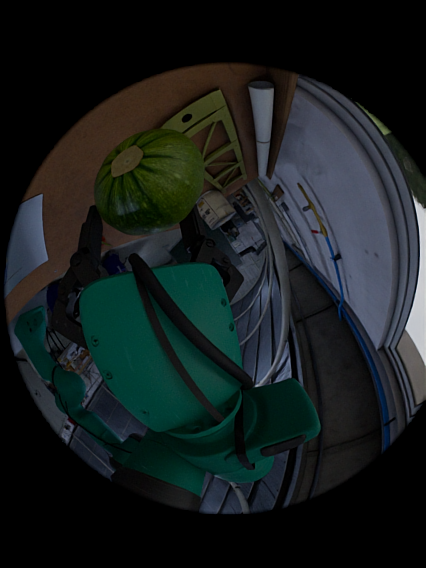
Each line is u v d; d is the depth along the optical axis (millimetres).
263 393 87
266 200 747
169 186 50
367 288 344
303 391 71
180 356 59
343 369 530
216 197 505
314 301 1247
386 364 203
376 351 301
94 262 57
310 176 335
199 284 80
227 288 112
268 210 772
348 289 573
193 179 58
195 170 55
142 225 62
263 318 4640
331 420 309
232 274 120
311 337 946
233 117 111
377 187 88
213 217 539
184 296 71
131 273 57
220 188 503
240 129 163
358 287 432
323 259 853
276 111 79
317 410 432
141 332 52
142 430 2649
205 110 68
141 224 61
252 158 360
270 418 57
